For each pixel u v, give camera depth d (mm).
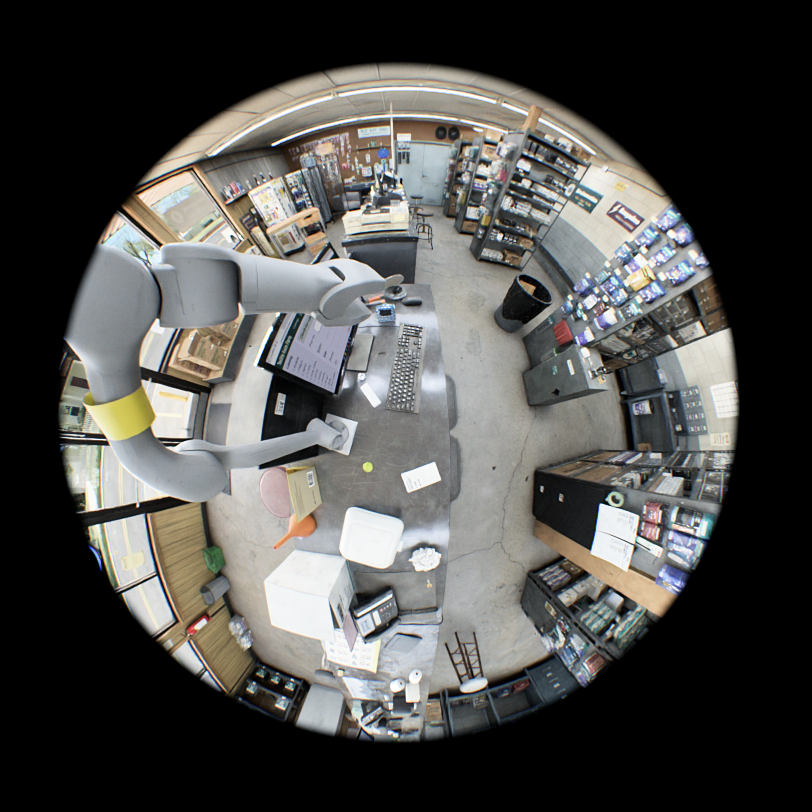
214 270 53
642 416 1153
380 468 542
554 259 1889
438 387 605
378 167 1370
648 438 994
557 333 1123
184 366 1106
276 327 261
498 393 1613
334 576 342
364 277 169
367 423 580
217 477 117
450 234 2517
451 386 1631
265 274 89
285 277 106
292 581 284
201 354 1171
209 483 105
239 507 1333
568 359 951
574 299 816
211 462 115
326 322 188
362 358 625
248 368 321
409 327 645
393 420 580
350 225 816
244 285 79
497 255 2019
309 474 491
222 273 60
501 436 1505
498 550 1194
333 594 279
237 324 1698
